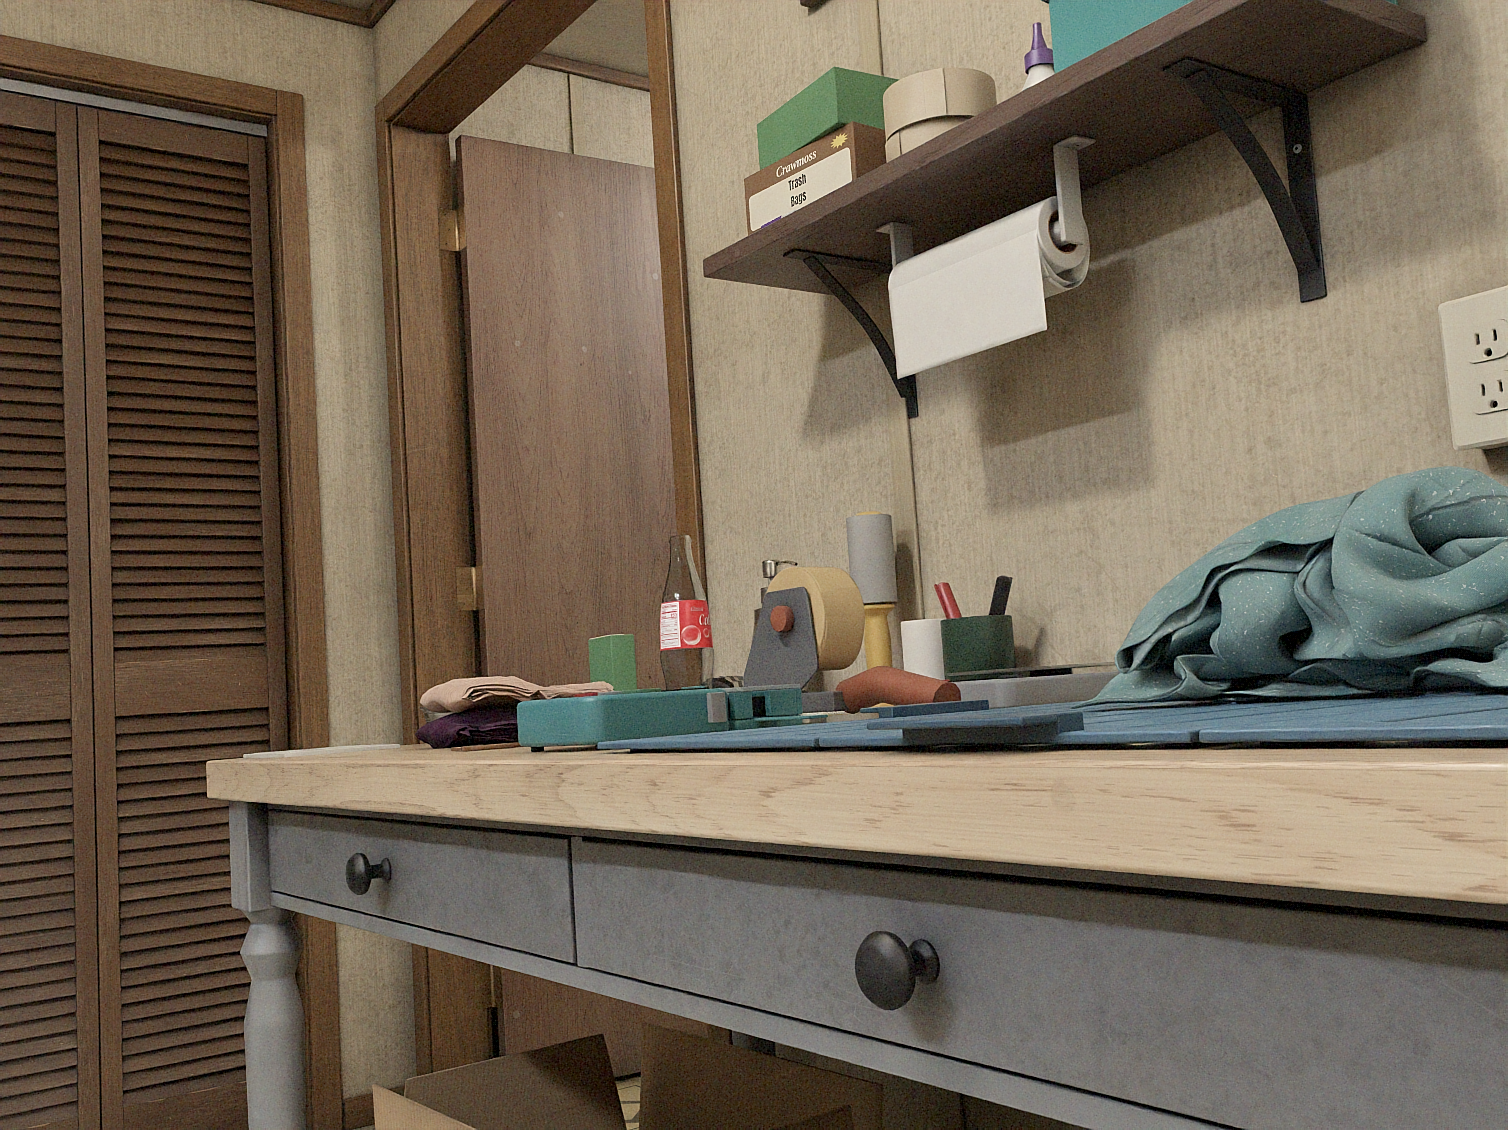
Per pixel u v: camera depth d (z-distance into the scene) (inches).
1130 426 54.69
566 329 122.30
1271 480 49.67
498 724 53.07
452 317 118.30
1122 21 46.04
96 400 105.91
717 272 64.19
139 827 104.55
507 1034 112.44
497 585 116.17
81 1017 100.86
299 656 110.55
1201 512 52.04
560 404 121.17
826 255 62.43
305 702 110.40
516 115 127.60
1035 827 21.16
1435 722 18.90
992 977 23.98
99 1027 101.68
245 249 113.78
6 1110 97.84
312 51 117.20
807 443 71.33
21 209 105.11
